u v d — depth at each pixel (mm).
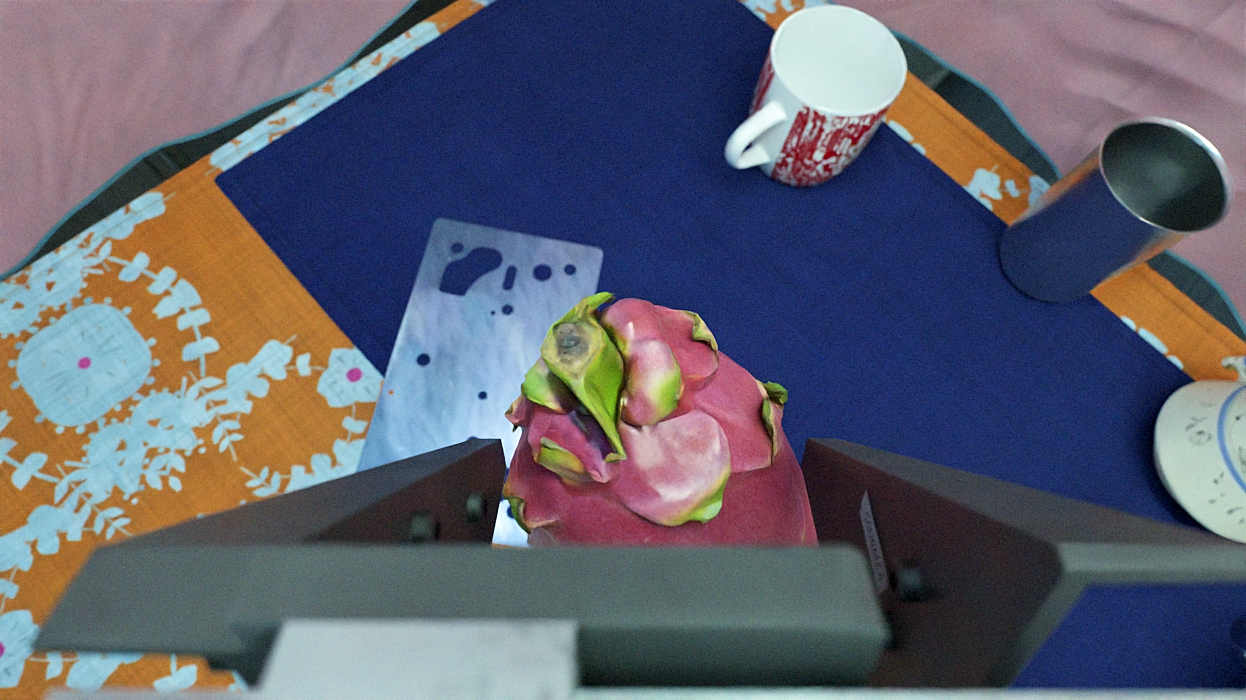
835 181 500
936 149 518
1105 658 401
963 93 1712
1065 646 402
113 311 431
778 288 468
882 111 415
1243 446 380
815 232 484
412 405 422
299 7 444
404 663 51
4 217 413
